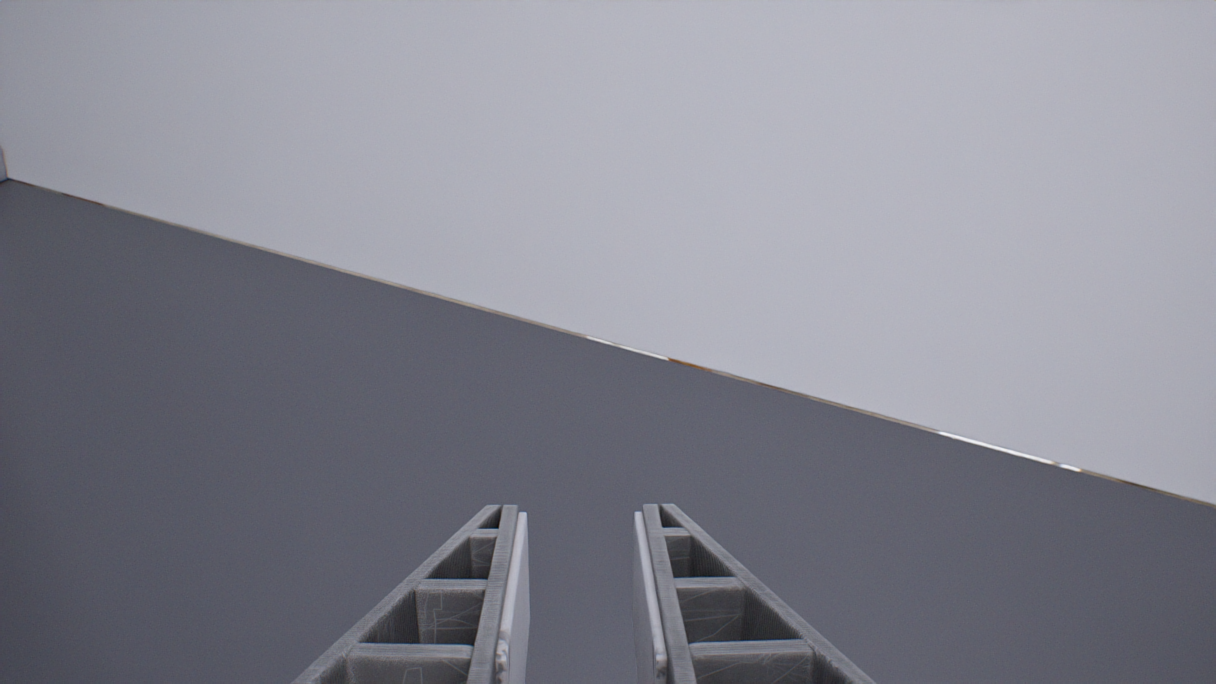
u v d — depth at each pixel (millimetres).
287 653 288
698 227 423
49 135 571
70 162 573
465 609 96
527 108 429
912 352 409
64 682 266
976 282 384
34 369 412
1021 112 346
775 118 386
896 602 327
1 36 549
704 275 433
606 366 451
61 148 571
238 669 281
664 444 401
